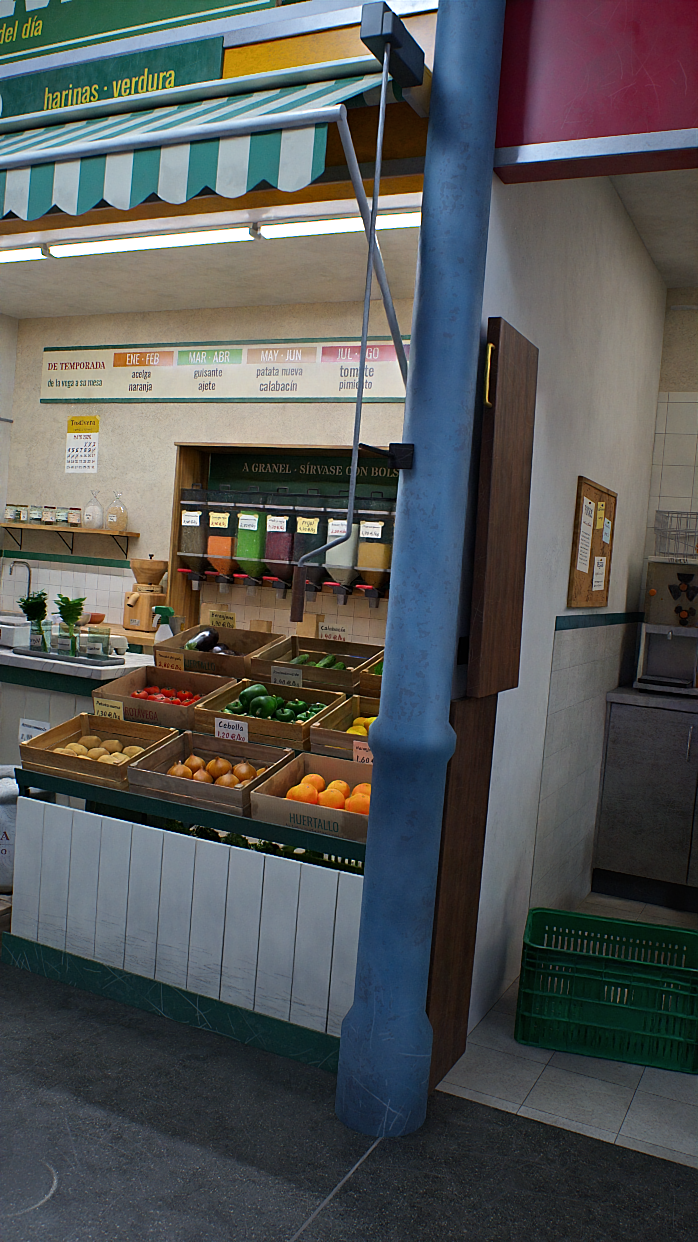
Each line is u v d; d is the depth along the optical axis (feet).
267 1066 8.640
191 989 9.291
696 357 15.257
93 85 9.456
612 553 13.436
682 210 12.180
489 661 8.105
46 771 10.070
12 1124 7.419
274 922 8.890
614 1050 9.251
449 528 7.565
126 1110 7.758
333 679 10.997
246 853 9.004
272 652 11.829
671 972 9.104
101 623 20.038
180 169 7.269
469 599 8.321
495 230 8.054
